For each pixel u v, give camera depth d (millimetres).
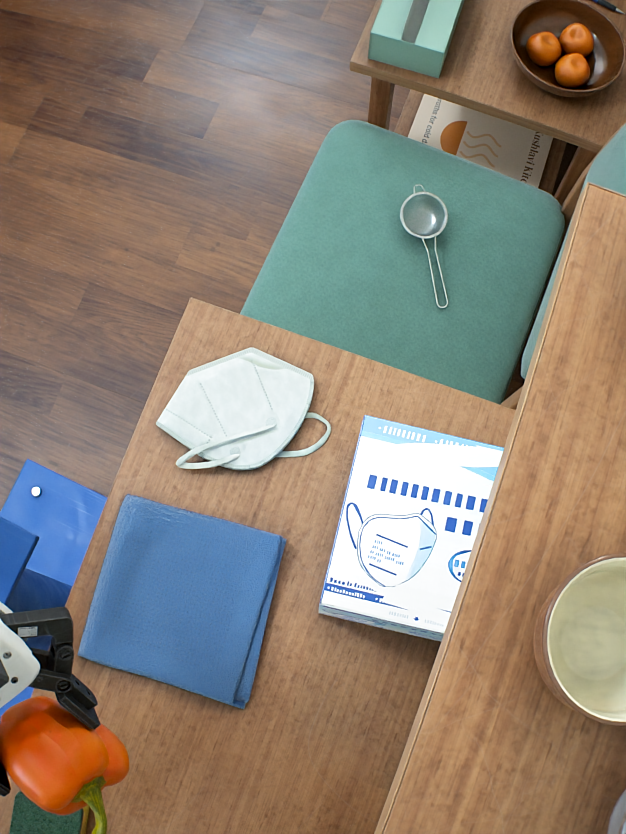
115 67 2071
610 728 423
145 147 2016
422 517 792
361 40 1494
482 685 428
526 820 411
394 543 786
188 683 855
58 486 1807
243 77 2067
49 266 1940
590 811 413
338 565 781
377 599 776
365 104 2054
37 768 588
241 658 863
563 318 475
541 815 412
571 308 477
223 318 960
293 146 2022
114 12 2113
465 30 1505
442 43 1415
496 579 441
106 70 2068
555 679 379
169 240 1959
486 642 433
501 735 422
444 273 1453
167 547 889
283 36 2099
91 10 2114
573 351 471
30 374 1878
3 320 1907
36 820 798
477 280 1453
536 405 463
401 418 937
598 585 425
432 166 1507
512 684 428
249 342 954
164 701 861
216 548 889
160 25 2103
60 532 1784
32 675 569
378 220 1474
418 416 937
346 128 1530
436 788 415
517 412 474
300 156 2016
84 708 610
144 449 923
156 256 1949
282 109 2046
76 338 1899
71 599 884
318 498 914
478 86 1476
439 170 1506
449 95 1478
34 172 1997
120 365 1886
